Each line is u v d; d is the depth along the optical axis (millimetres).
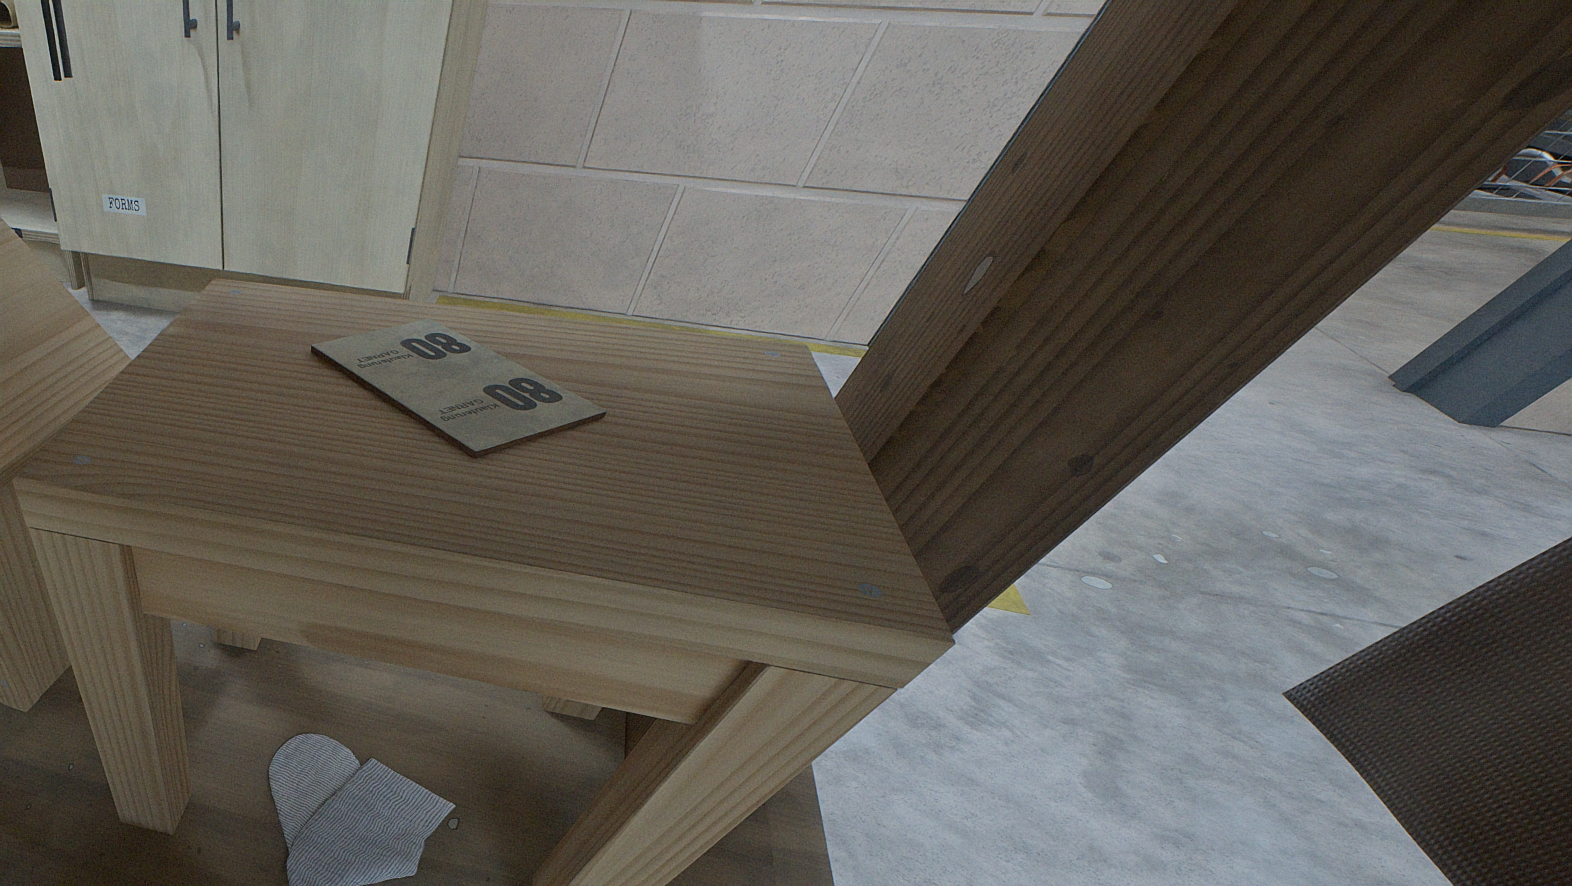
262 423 247
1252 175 184
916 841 609
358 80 974
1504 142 168
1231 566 871
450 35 928
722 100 1122
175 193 1159
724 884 386
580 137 1211
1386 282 1559
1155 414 227
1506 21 157
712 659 212
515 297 1427
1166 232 197
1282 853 604
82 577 251
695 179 1206
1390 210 181
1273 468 1027
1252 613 812
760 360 286
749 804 246
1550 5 154
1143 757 672
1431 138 171
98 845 398
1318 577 858
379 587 216
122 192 1185
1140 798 641
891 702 716
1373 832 619
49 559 248
